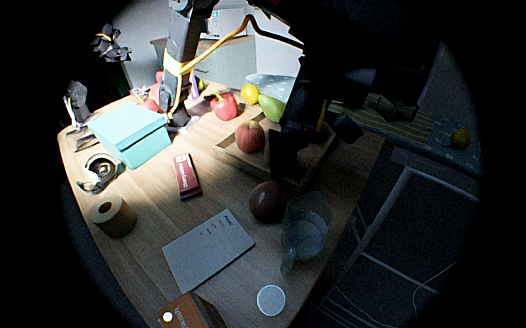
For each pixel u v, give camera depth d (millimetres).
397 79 3572
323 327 870
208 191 391
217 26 1607
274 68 2015
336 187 397
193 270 272
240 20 1739
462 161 500
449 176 1495
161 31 2149
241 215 350
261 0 242
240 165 426
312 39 237
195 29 346
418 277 1013
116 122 439
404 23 3793
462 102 1157
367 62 4469
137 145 422
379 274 1052
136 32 1920
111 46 634
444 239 1175
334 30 225
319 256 294
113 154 461
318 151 475
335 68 262
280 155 296
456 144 523
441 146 553
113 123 436
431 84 1247
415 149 555
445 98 1231
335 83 268
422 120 669
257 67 2140
